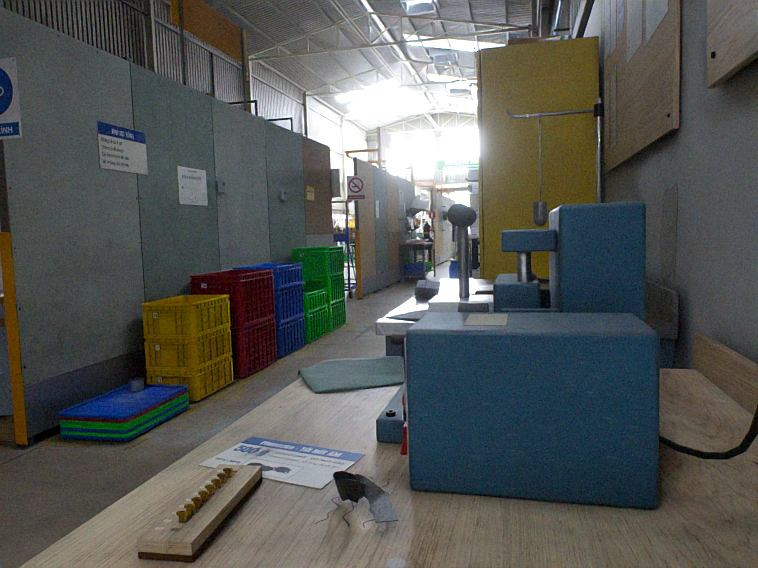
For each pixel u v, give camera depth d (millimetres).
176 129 4265
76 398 3282
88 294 3381
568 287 608
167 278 4137
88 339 3378
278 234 6037
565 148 2144
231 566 418
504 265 2235
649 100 1318
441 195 18474
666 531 447
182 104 4344
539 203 1460
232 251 5072
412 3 16067
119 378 3634
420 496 519
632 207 586
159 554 427
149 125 3955
